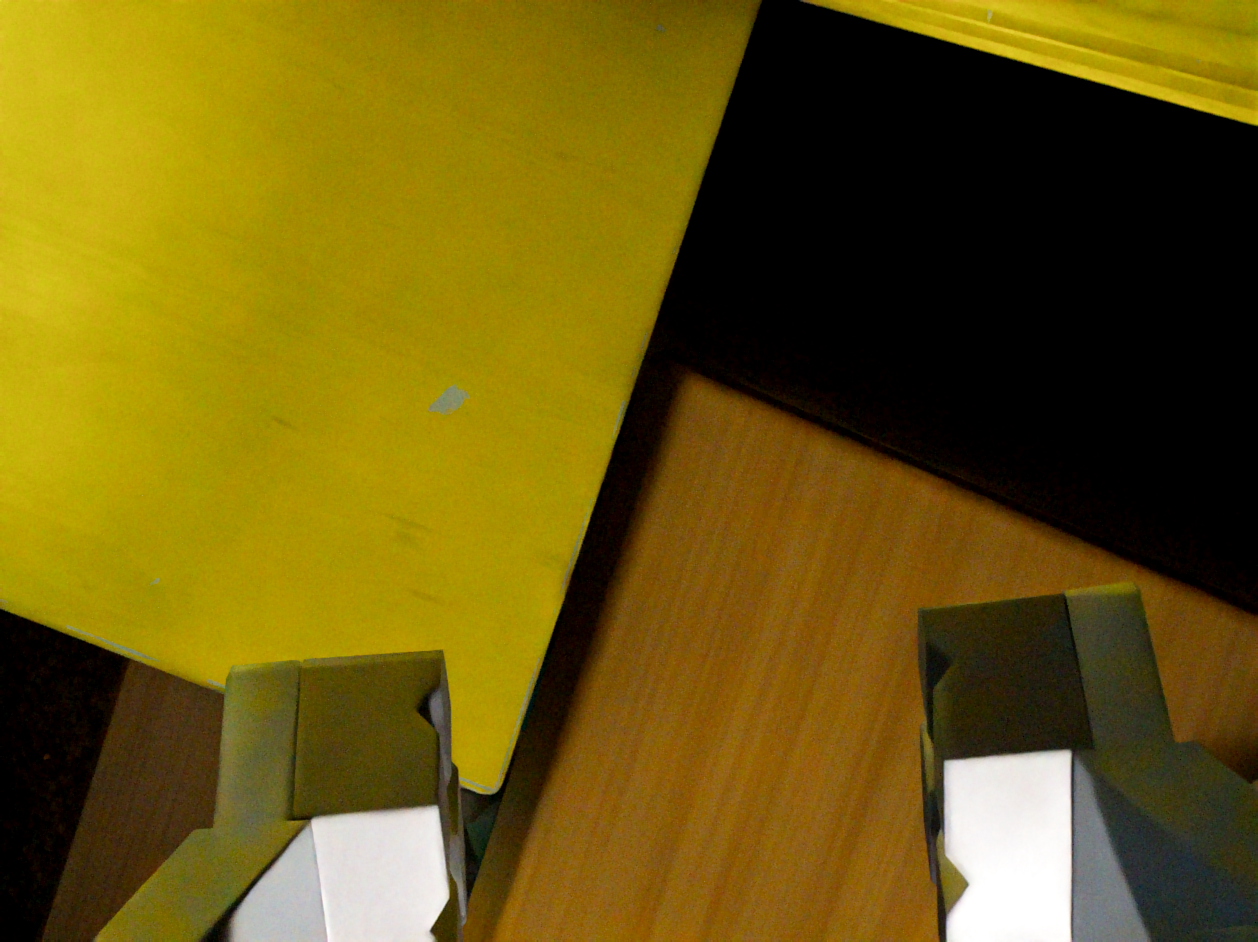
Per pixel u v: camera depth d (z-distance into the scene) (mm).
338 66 764
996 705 221
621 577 823
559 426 791
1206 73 446
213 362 772
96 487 772
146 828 1612
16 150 754
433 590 793
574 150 778
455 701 799
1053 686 222
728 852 842
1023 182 1747
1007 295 1757
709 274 1460
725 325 1096
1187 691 857
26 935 1722
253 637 786
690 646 829
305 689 230
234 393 774
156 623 781
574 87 776
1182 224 1768
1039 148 1745
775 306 1435
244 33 758
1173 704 857
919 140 1731
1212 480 1800
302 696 229
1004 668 224
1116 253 1764
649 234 786
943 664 226
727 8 779
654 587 824
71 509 772
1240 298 1783
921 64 1723
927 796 235
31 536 772
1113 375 1777
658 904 841
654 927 842
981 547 839
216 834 220
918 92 1726
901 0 565
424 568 791
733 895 844
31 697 1699
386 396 781
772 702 836
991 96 1734
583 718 827
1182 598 852
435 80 769
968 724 221
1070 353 1770
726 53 781
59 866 1621
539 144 777
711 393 818
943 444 979
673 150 783
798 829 844
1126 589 229
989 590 841
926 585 838
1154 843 212
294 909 220
